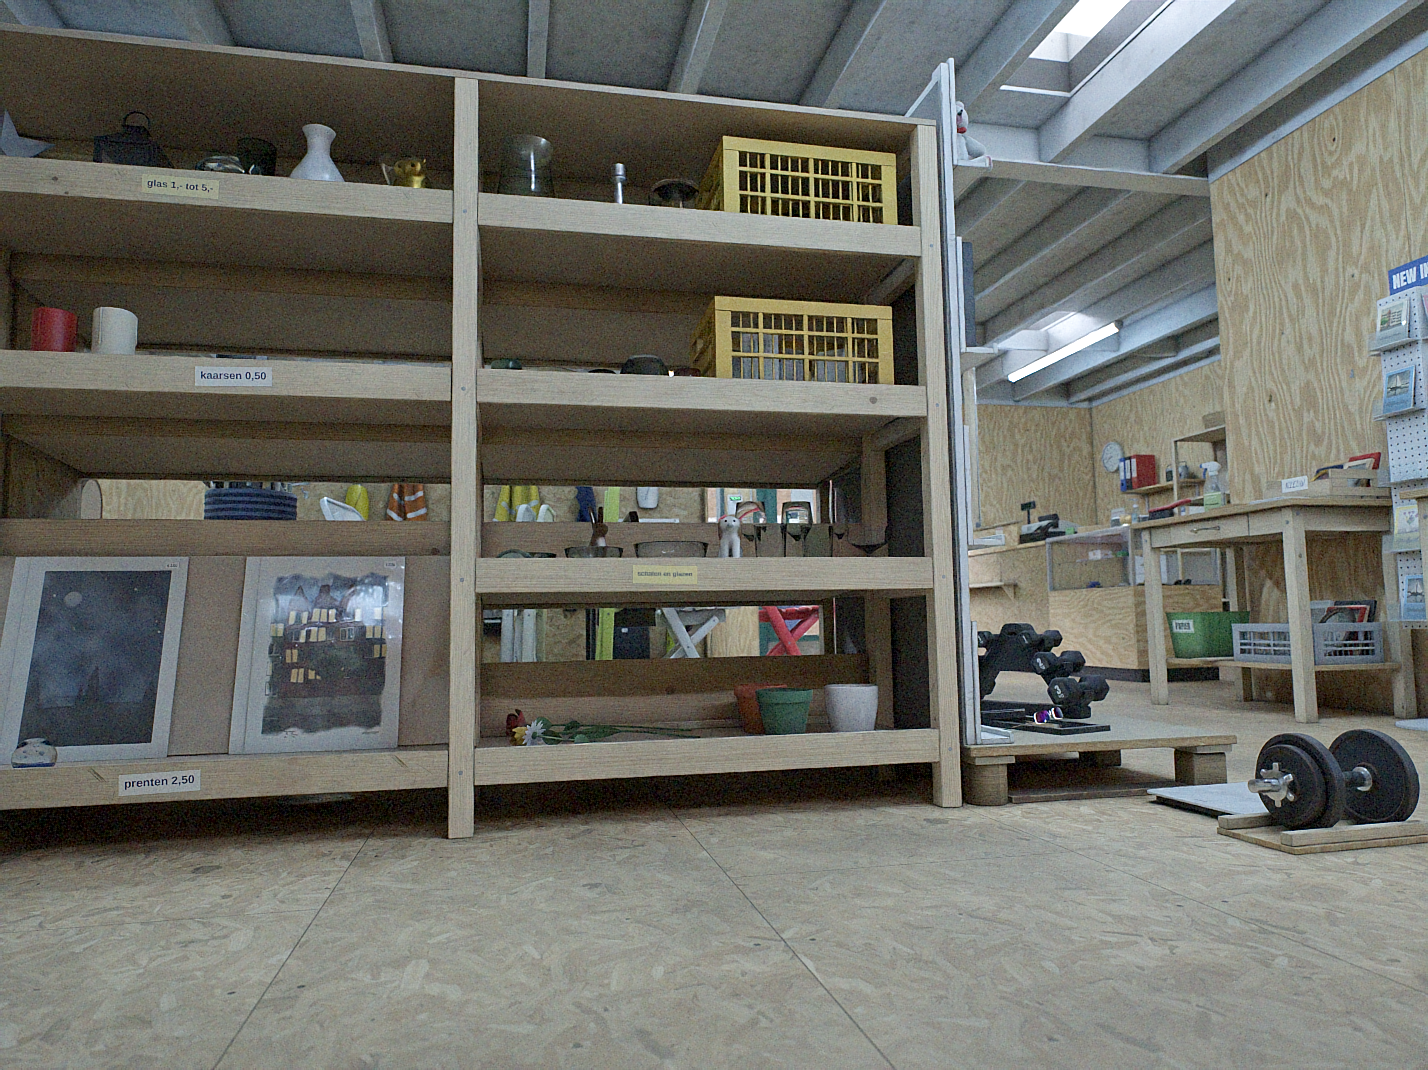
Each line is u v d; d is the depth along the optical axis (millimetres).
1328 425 3900
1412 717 3464
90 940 1219
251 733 1947
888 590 2274
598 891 1403
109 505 7489
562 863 1570
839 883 1424
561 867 1545
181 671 1973
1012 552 6862
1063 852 1588
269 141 2133
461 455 1829
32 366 1685
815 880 1443
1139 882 1403
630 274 2246
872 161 2126
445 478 2585
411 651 2080
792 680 2344
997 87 3769
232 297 2197
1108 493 9170
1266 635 4217
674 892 1391
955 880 1430
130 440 2129
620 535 2285
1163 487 8221
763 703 1999
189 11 3225
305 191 1812
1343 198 3833
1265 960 1080
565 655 4859
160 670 1950
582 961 1113
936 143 2112
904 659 2307
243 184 1789
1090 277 6060
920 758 1974
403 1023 948
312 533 2137
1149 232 5501
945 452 2047
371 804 2121
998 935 1180
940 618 2010
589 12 3577
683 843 1698
